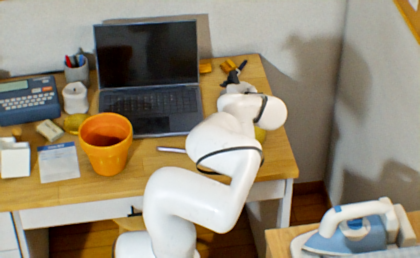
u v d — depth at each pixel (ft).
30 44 8.133
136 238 5.246
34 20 7.956
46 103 7.729
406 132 7.105
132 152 7.491
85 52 8.305
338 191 9.547
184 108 7.885
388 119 7.533
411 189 7.137
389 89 7.416
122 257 5.206
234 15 8.303
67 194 7.096
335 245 6.009
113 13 8.051
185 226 4.981
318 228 6.455
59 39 8.150
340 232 5.994
